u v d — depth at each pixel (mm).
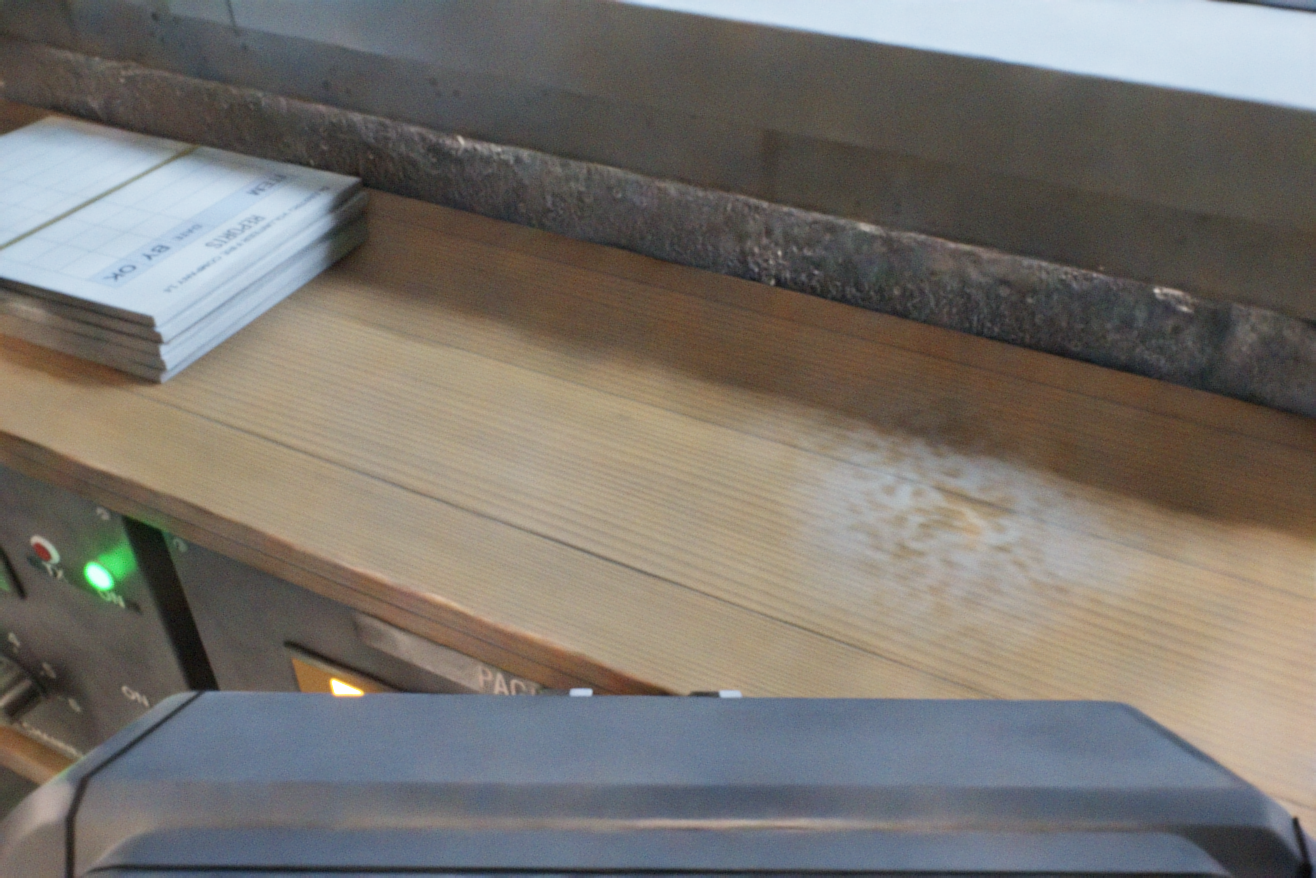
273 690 467
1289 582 366
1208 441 427
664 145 507
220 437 421
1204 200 404
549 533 380
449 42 512
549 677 350
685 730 92
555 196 551
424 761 84
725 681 330
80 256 471
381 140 581
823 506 394
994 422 435
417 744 87
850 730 93
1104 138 407
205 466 407
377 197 590
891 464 413
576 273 526
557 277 523
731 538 380
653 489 400
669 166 513
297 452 415
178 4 574
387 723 92
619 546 376
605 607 353
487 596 356
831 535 381
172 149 562
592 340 479
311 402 440
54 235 486
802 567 369
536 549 374
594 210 545
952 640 344
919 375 461
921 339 483
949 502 396
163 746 86
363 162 596
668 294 512
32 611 537
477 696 100
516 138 544
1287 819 81
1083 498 399
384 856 73
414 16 513
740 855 74
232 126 625
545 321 491
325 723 92
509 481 402
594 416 435
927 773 83
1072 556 375
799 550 375
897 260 487
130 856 72
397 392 446
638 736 90
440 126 561
